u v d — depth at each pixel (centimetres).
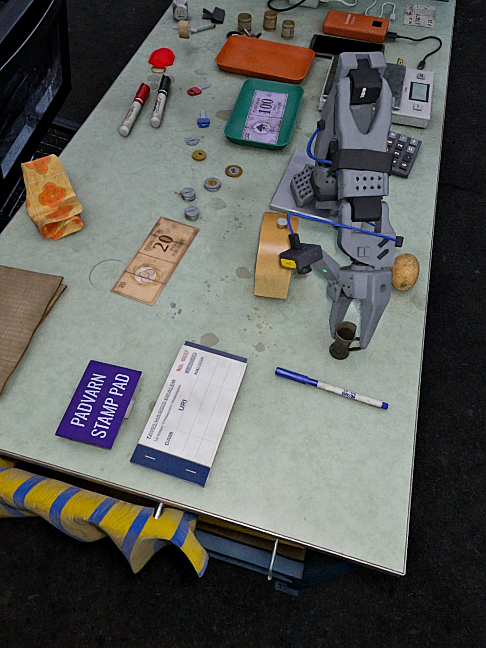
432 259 175.2
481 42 257.0
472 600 117.0
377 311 54.3
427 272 69.4
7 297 64.1
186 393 57.6
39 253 69.8
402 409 57.8
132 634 111.8
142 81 93.7
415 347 62.6
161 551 121.2
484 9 276.1
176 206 75.6
